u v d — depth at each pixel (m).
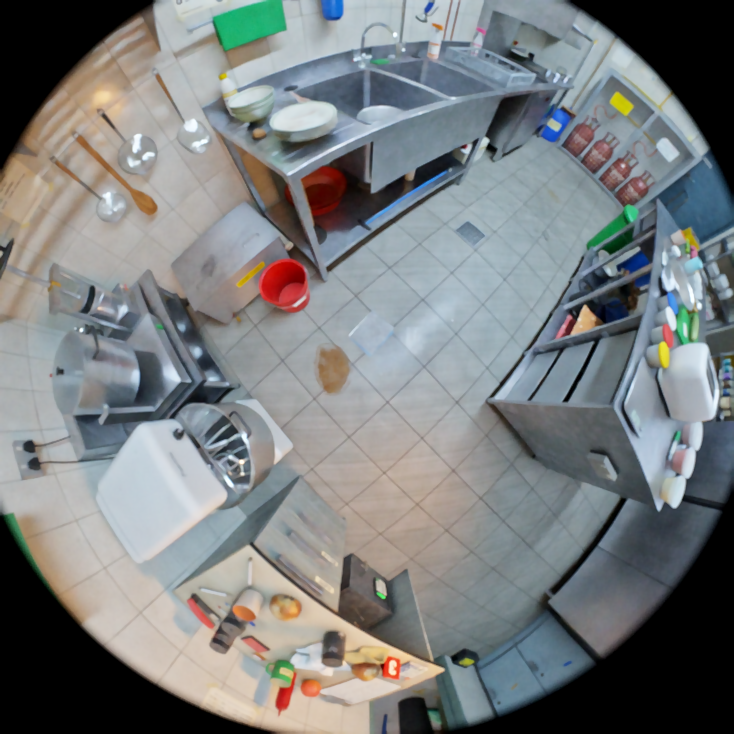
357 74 0.788
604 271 1.184
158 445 0.492
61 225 0.440
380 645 0.403
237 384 1.265
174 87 0.427
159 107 0.453
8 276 0.298
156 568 0.458
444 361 1.336
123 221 0.700
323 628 0.423
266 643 0.392
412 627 0.632
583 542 1.031
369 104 0.993
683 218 1.103
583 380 0.680
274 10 0.328
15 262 0.309
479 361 1.336
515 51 0.986
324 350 1.349
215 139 0.759
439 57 0.867
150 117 0.460
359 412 1.282
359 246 1.482
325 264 1.240
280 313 1.393
